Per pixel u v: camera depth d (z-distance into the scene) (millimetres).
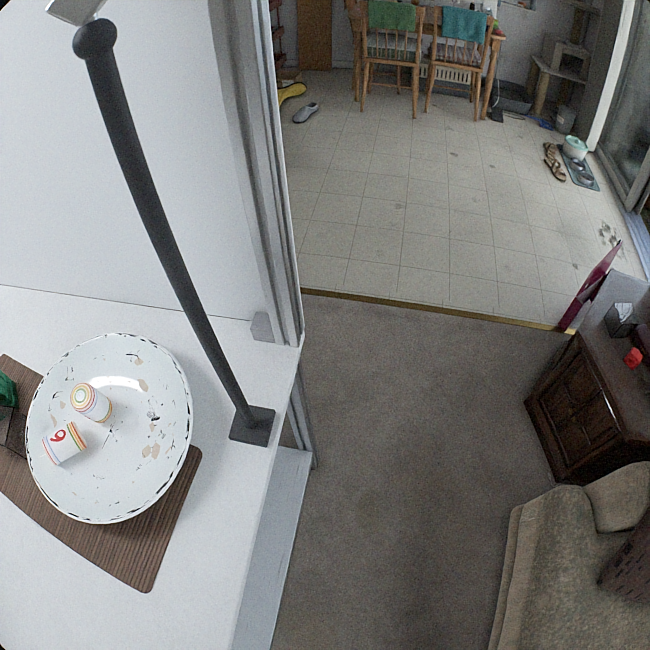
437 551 1177
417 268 1836
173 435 568
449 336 1635
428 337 1635
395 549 1191
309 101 2814
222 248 580
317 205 2090
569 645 613
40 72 332
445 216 2032
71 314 751
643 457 1011
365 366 1572
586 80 2460
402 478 1329
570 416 1191
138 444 580
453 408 1463
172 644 420
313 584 1132
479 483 1300
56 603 429
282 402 642
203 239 569
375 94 2876
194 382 663
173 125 409
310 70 3222
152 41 314
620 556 668
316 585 1130
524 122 2704
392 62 2296
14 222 595
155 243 285
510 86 2949
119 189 504
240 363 682
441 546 1186
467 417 1441
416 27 2175
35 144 436
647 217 2112
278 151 413
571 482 1236
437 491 1296
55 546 489
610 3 1532
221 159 445
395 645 996
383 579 1135
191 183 483
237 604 467
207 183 480
